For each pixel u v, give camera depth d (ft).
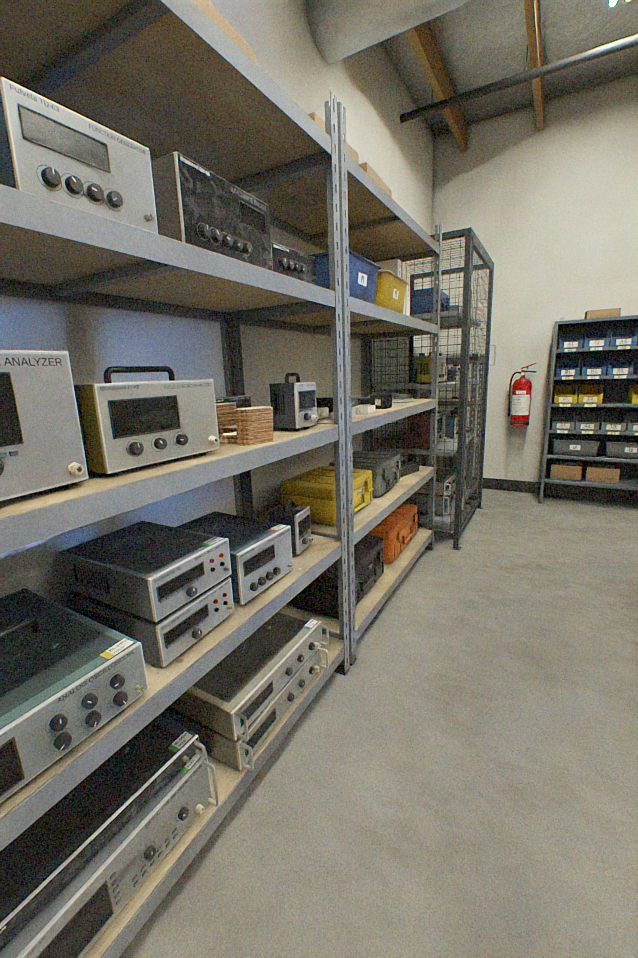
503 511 10.422
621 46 7.009
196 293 3.661
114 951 2.351
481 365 11.808
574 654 5.158
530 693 4.570
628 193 9.446
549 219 10.291
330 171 3.880
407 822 3.301
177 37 2.490
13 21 2.315
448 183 11.222
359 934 2.636
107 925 2.384
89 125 1.983
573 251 10.192
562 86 9.294
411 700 4.545
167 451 2.604
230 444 3.359
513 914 2.700
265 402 5.635
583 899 2.758
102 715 2.215
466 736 4.065
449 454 8.099
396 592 6.797
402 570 6.719
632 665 4.921
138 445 2.384
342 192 3.948
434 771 3.720
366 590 5.989
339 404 4.256
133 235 2.106
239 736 3.282
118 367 2.469
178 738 3.008
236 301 4.126
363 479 5.618
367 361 8.277
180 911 2.785
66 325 3.286
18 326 2.993
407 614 6.168
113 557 2.861
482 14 7.308
